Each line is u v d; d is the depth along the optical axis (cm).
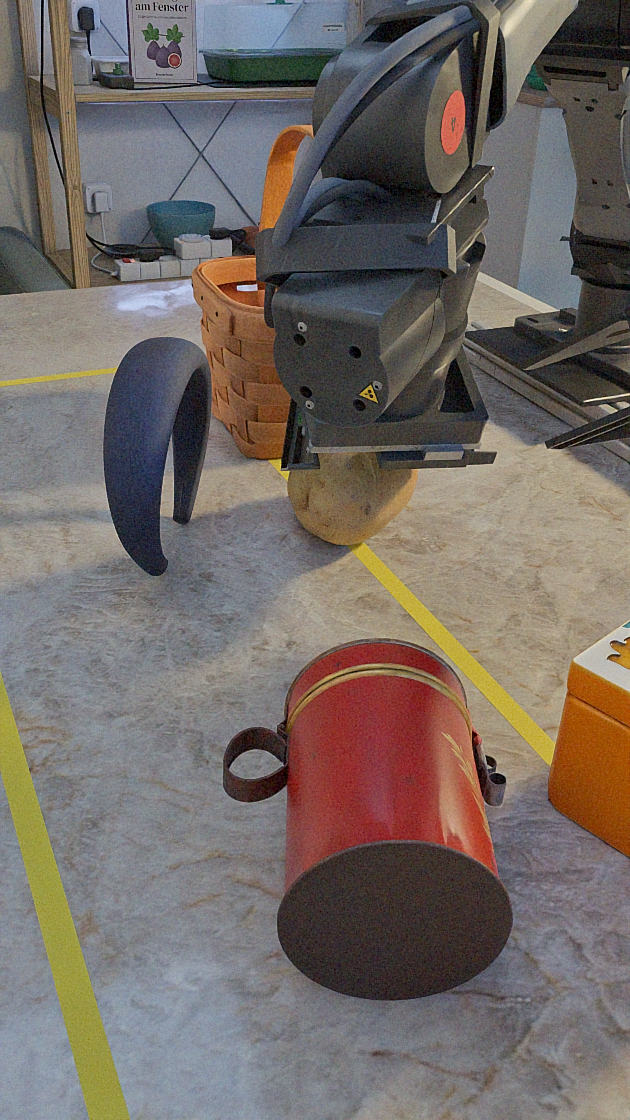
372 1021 37.5
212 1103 34.6
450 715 41.7
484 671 56.2
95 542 67.0
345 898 35.2
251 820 45.9
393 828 34.7
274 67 242.6
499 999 38.4
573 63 62.7
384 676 42.1
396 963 37.0
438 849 34.0
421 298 45.2
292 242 44.2
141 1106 34.4
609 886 43.4
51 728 50.9
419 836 34.5
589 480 77.7
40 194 259.9
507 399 91.6
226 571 64.4
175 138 272.6
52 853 43.8
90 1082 35.0
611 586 64.4
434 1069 35.9
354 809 35.8
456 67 43.1
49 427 82.8
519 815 46.8
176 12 233.4
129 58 236.4
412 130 42.5
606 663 43.6
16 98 251.7
